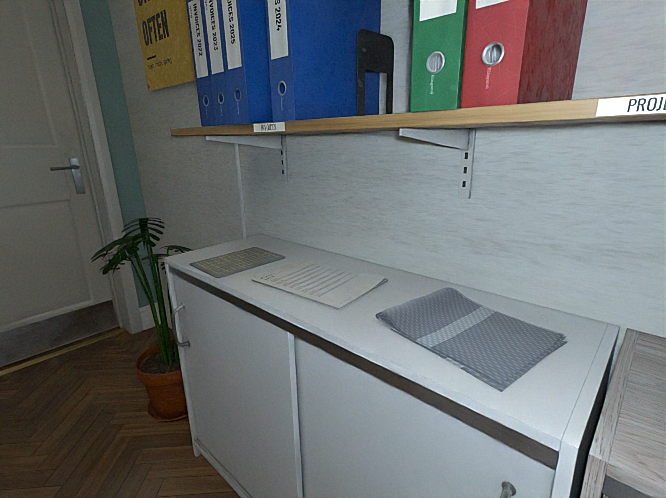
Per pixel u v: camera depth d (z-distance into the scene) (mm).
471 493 611
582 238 726
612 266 704
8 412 1673
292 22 701
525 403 516
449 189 889
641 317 692
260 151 1353
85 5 1866
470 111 511
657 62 604
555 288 779
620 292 705
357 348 664
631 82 629
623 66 632
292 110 745
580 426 475
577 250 736
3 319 1974
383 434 724
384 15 904
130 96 2015
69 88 1988
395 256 1043
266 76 856
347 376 759
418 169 933
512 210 802
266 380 937
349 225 1136
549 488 518
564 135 709
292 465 942
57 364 2018
